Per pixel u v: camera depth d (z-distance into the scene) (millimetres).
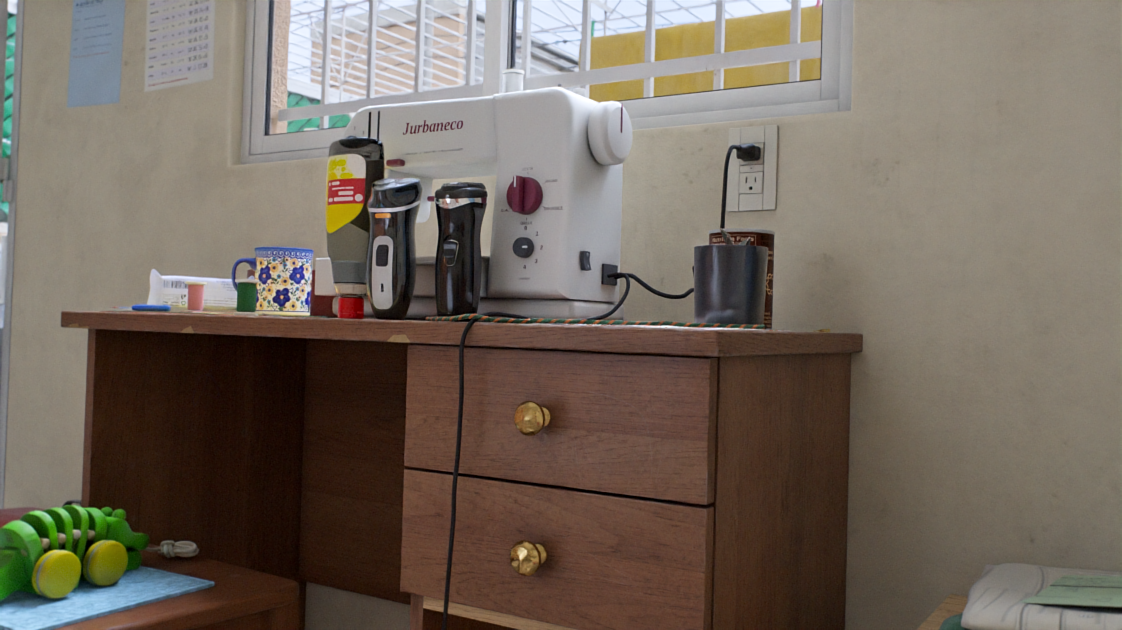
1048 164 1169
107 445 1435
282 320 1167
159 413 1507
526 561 955
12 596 1063
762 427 1005
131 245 2084
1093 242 1142
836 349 1175
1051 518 1155
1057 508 1152
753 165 1358
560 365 980
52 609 1021
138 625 1001
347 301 1200
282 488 1715
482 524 1023
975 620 888
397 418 1641
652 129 1449
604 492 966
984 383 1198
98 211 2149
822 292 1306
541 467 987
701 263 1065
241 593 1115
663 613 912
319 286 1312
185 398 1546
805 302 1318
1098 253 1139
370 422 1671
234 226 1916
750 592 983
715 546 909
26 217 2294
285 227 1842
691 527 900
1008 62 1196
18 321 2297
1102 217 1138
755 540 993
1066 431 1150
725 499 926
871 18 1285
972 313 1208
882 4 1278
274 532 1701
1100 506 1129
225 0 1953
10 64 5311
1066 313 1154
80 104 2196
